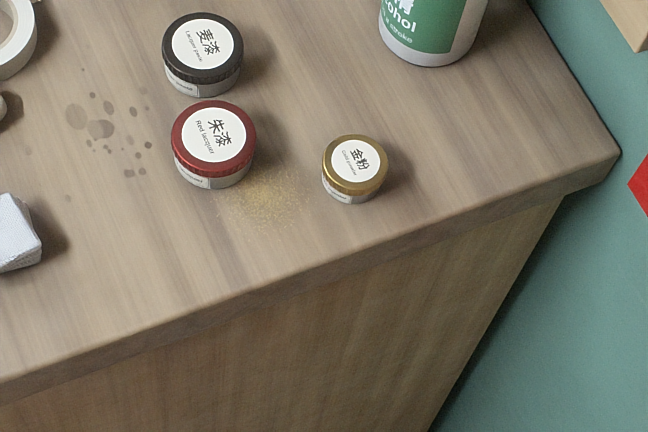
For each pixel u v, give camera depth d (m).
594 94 0.844
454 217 0.797
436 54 0.829
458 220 0.806
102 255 0.753
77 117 0.798
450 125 0.824
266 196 0.784
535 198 0.834
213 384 0.919
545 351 1.077
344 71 0.837
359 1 0.867
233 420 1.030
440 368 1.185
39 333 0.725
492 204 0.807
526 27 0.871
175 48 0.797
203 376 0.892
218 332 0.824
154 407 0.906
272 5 0.857
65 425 0.855
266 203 0.782
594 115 0.840
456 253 0.897
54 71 0.813
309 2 0.862
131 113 0.803
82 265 0.748
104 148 0.789
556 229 0.972
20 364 0.714
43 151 0.783
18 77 0.808
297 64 0.836
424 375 1.182
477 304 1.042
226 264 0.758
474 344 1.160
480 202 0.799
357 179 0.768
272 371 0.955
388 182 0.798
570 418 1.075
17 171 0.775
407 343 1.054
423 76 0.841
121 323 0.733
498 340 1.175
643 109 0.791
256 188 0.786
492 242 0.911
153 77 0.819
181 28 0.805
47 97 0.803
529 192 0.818
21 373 0.713
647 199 0.729
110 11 0.841
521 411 1.182
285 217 0.778
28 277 0.741
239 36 0.807
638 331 0.901
